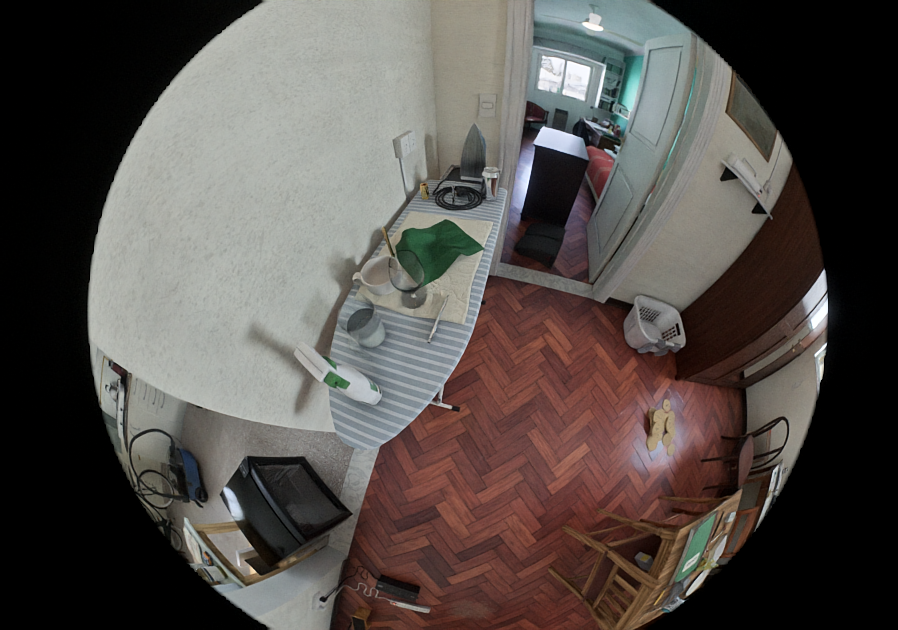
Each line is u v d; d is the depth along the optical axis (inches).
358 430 15.70
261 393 13.44
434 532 33.24
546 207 72.74
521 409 47.95
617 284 53.75
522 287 65.36
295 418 17.83
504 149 34.33
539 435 44.60
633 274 49.18
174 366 5.45
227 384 9.96
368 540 30.77
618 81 81.33
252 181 8.93
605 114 119.54
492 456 42.72
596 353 54.17
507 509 36.00
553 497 36.55
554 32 63.93
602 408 46.53
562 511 34.32
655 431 39.78
